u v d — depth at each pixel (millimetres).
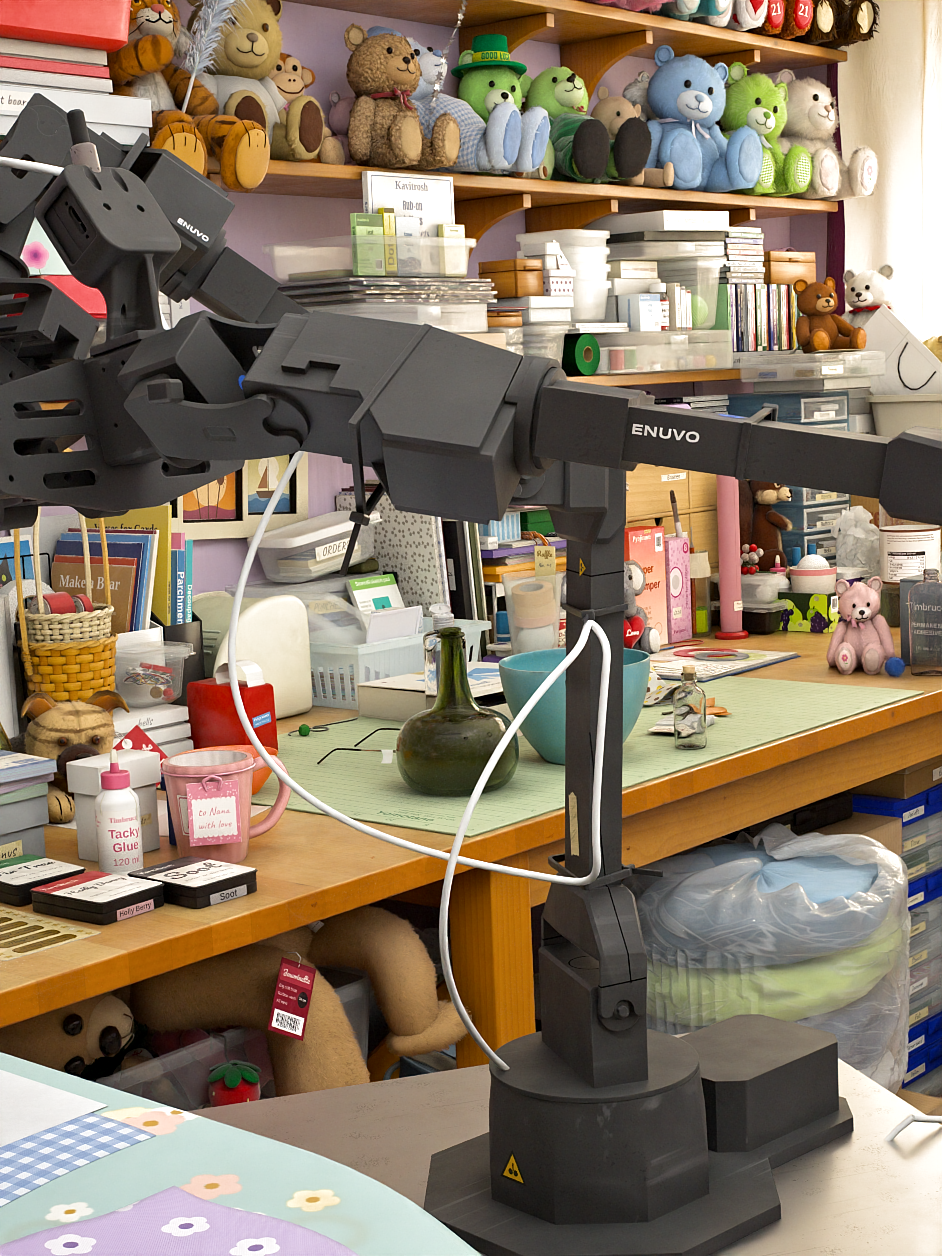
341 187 2961
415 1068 2326
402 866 1916
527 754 2416
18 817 1960
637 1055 1116
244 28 2700
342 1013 1936
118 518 2693
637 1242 1078
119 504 842
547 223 3463
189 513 2914
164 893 1805
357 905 1870
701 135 3522
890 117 3912
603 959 1096
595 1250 1070
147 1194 835
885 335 3715
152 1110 932
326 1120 1300
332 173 2816
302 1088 1907
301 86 2892
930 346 3751
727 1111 1192
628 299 3376
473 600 3087
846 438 709
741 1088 1190
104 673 2416
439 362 760
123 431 830
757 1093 1197
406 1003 2032
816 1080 1237
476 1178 1173
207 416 782
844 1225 1108
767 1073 1203
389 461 742
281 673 2751
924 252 3823
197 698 2510
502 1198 1136
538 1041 1192
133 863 1893
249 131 2587
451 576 3081
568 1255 1066
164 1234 794
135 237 824
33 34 2374
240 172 2594
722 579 3362
